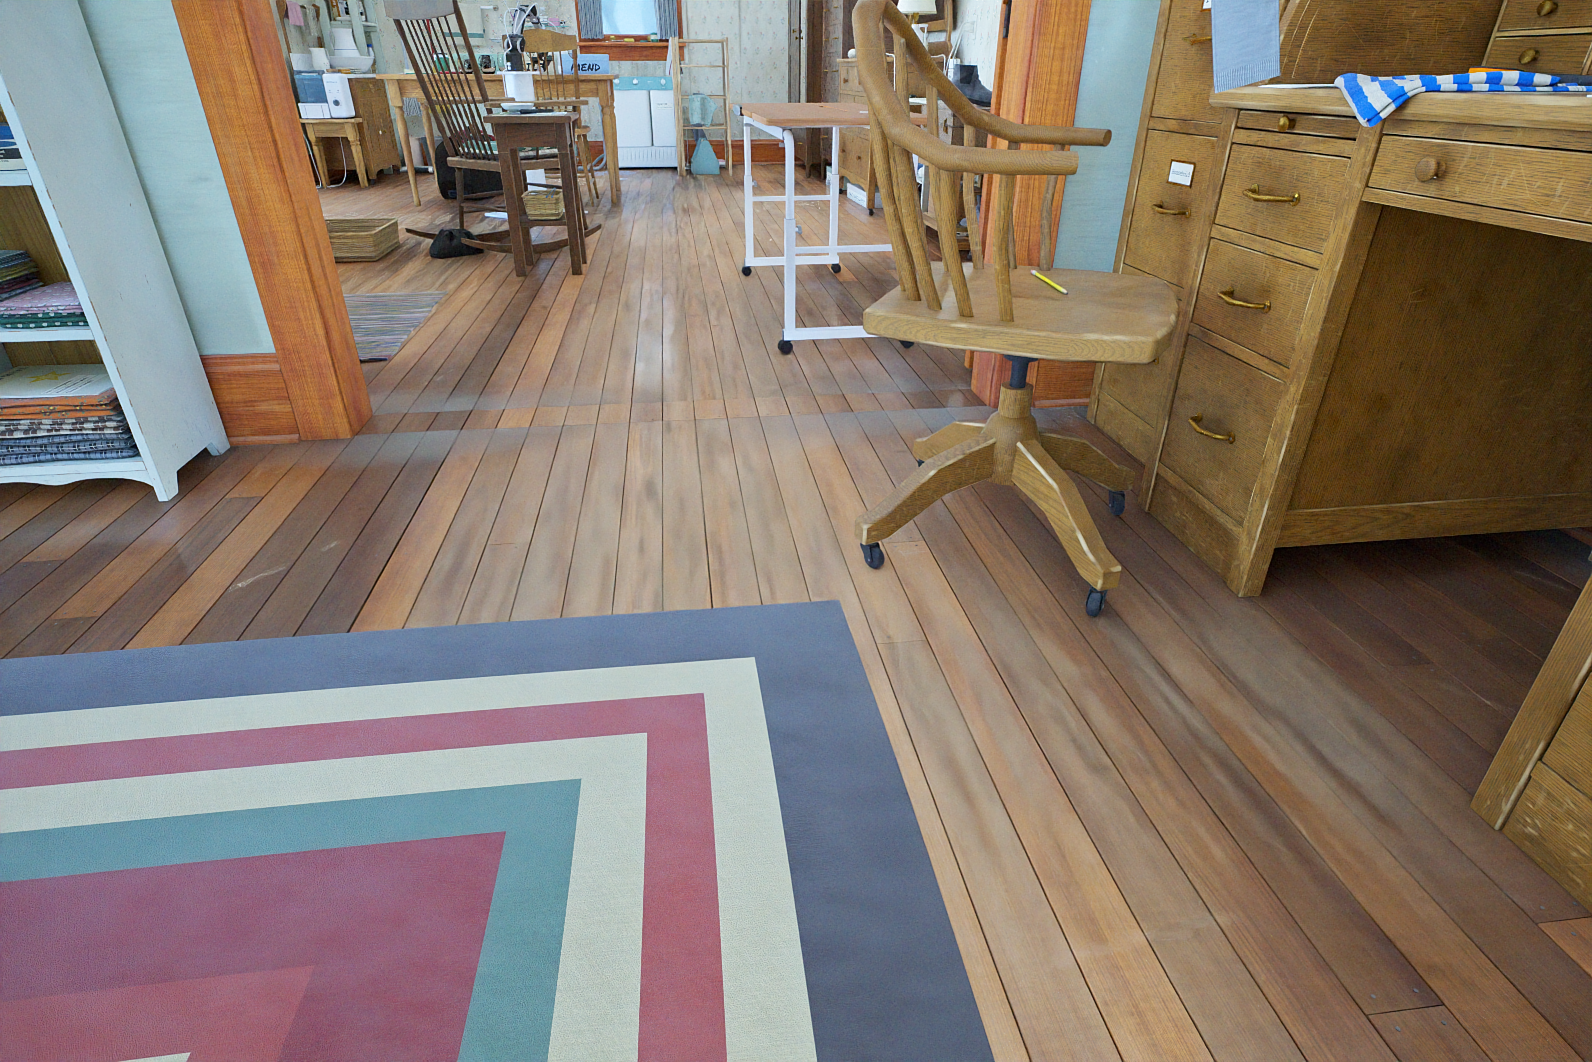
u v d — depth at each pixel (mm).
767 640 1334
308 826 1007
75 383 1736
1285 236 1294
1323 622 1388
